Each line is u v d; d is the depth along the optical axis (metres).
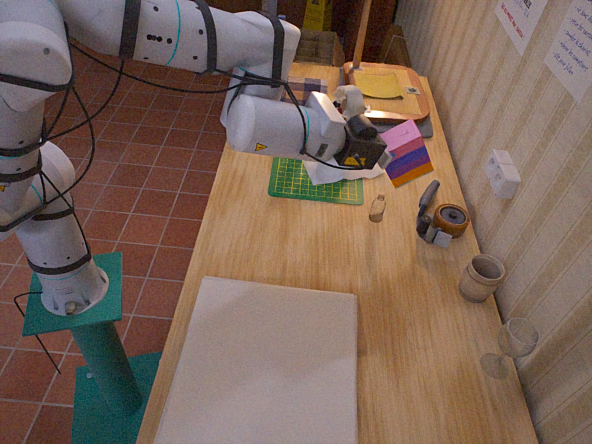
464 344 1.059
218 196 1.350
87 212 2.313
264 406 0.887
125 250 2.157
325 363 0.963
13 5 0.532
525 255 1.073
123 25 0.616
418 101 1.736
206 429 0.847
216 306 1.041
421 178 1.494
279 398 0.901
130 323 1.884
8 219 0.806
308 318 1.038
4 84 0.553
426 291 1.161
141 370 1.731
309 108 0.818
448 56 1.807
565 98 0.974
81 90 3.129
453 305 1.136
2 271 2.014
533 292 1.022
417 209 1.383
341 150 0.872
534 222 1.048
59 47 0.549
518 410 0.956
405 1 2.746
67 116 2.896
